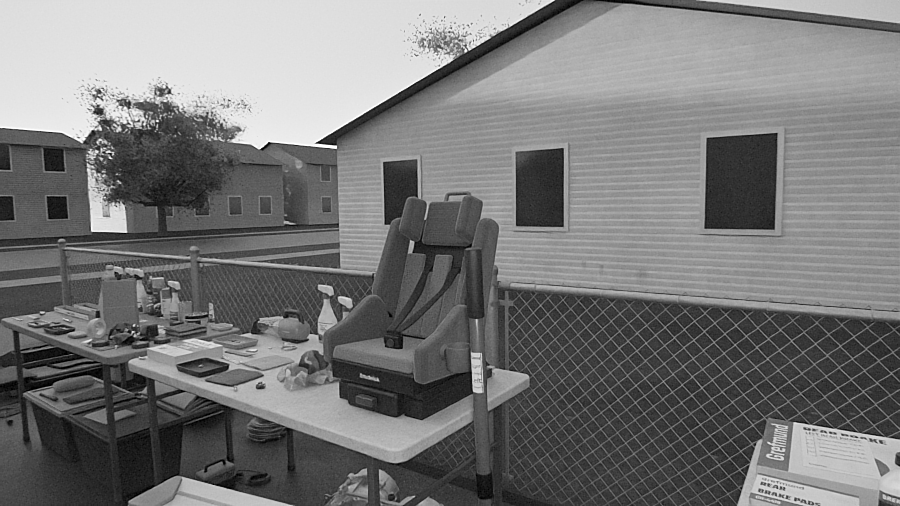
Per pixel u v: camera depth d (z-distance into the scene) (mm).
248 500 939
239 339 2565
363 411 1659
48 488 2611
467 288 1148
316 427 1558
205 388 1892
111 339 2588
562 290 2292
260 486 2646
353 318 1815
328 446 3095
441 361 1581
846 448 1201
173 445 2716
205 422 3453
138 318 2975
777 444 1235
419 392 1576
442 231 1934
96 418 2710
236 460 2924
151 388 2200
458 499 2515
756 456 1316
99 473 2656
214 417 3536
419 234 1974
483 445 1194
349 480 2200
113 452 2424
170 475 2723
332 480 2703
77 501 2495
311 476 2745
